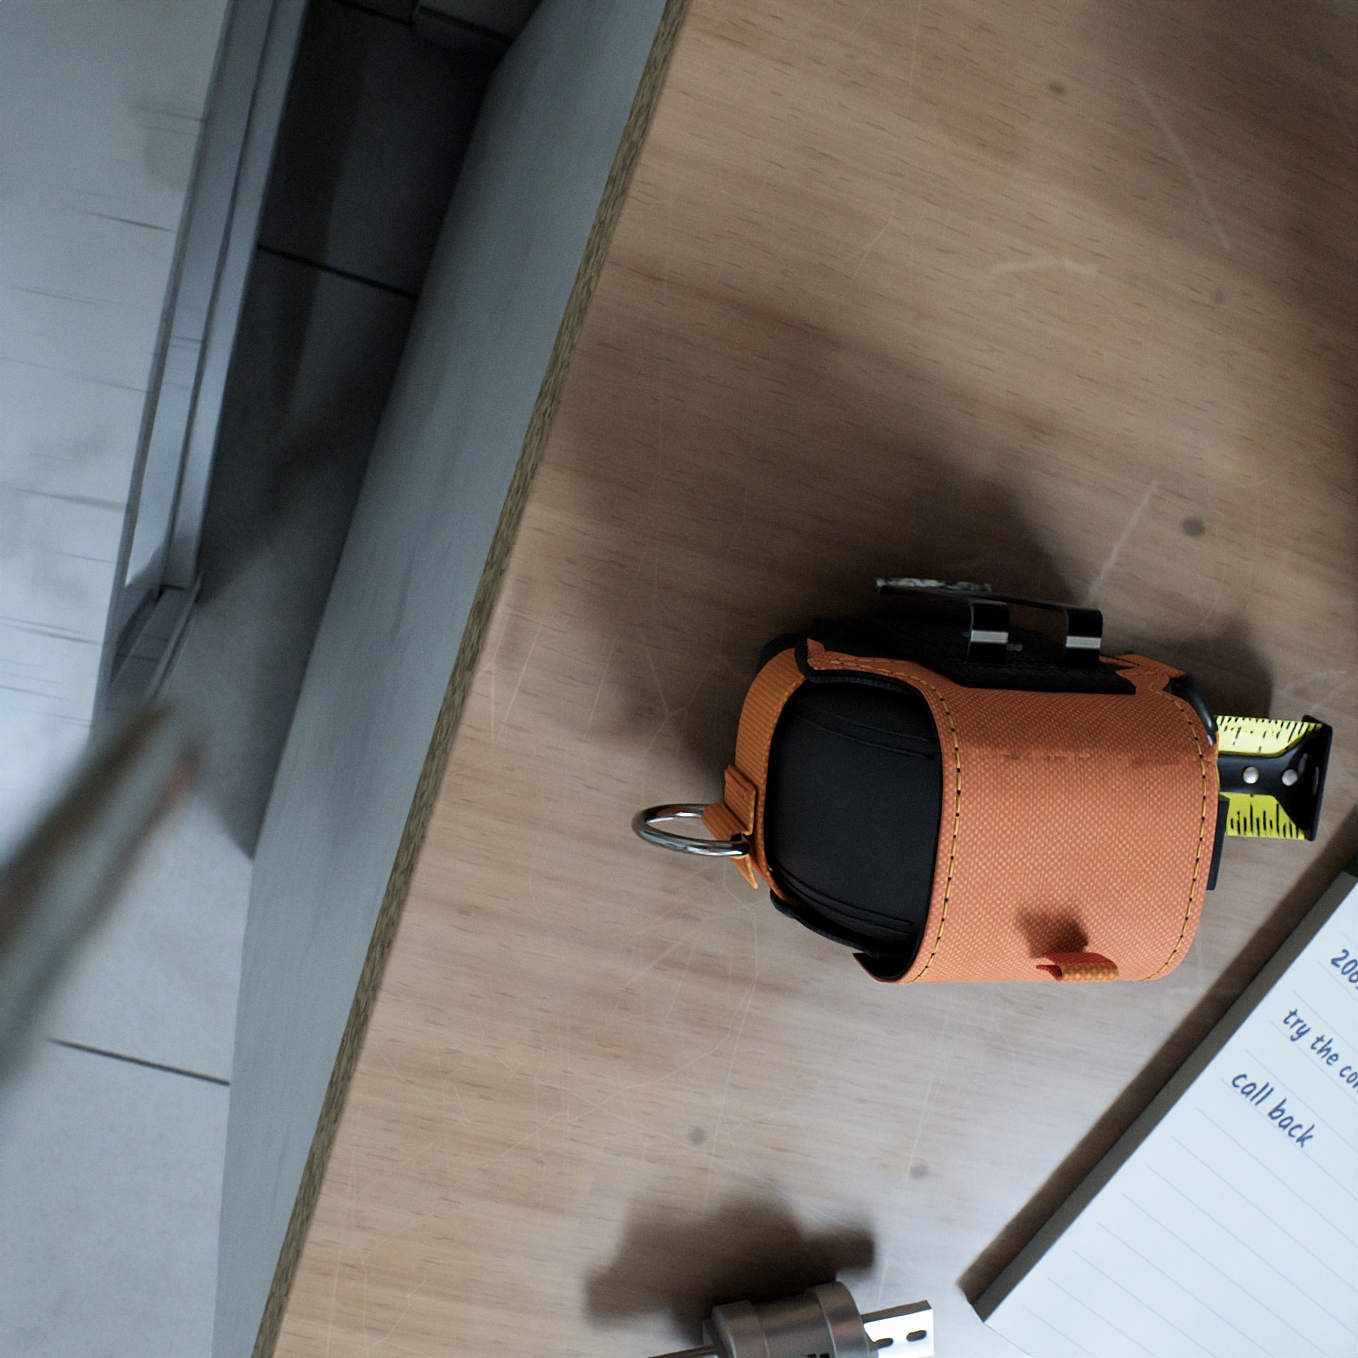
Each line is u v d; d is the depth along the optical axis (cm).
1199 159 33.8
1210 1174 38.0
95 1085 121.3
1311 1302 39.6
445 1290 35.3
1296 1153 38.5
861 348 33.1
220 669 117.3
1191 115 33.6
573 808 33.7
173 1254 125.2
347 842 60.6
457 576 51.1
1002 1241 38.1
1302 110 34.1
